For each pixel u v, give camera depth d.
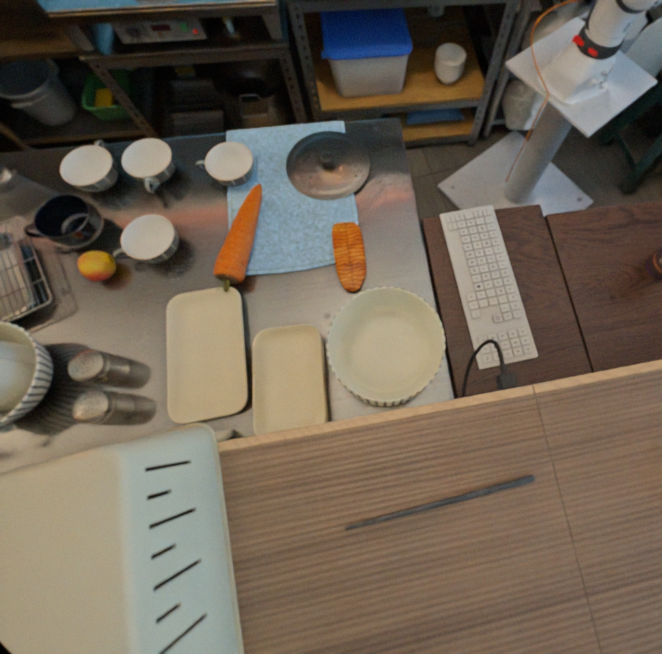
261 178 0.975
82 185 0.875
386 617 0.444
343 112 1.675
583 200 1.971
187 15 1.182
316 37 1.772
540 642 0.447
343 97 1.670
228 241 0.856
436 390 0.843
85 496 0.329
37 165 0.943
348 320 0.731
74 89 1.777
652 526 0.497
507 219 0.996
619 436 0.531
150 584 0.331
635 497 0.507
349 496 0.482
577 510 0.497
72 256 0.876
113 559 0.317
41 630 0.296
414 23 1.850
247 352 0.837
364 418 0.513
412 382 0.721
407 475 0.495
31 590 0.305
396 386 0.723
